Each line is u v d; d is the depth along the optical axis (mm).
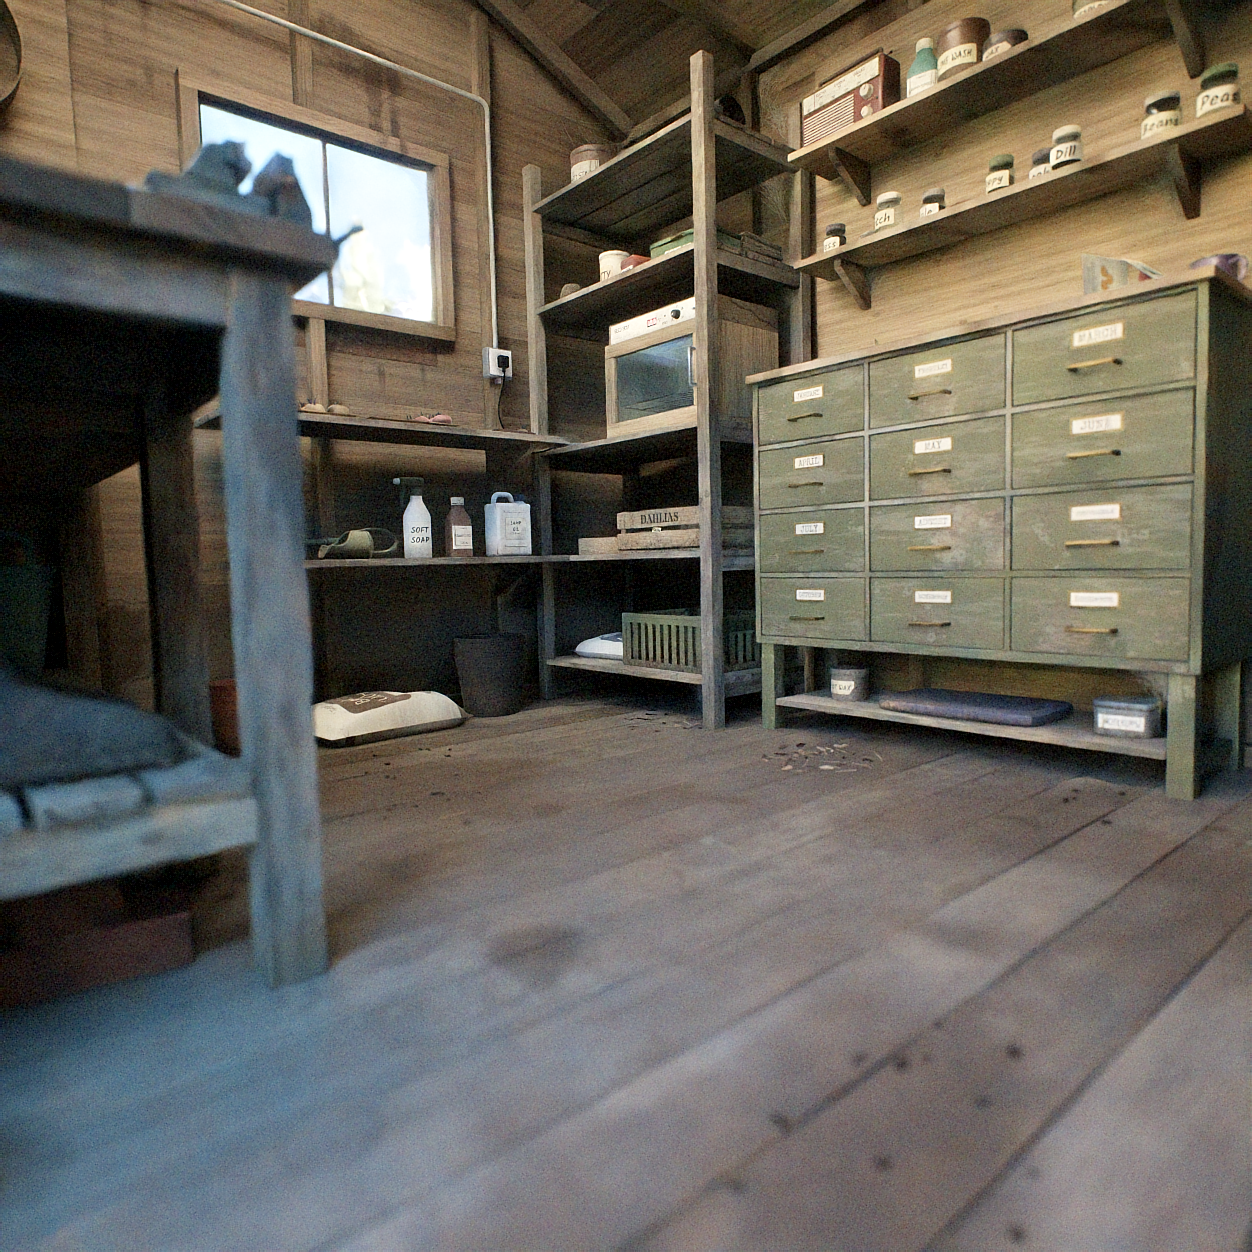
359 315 2537
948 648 1915
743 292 2687
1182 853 1311
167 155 2227
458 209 2789
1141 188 1881
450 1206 627
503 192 2898
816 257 2332
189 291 883
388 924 1124
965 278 2198
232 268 898
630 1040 838
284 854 957
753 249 2509
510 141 2909
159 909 1030
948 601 1909
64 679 1799
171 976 995
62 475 1678
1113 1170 646
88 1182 662
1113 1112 712
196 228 847
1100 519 1656
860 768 1884
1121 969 955
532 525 3028
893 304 2359
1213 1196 617
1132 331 1594
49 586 1759
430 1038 851
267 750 940
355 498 2596
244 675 952
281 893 956
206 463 2317
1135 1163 652
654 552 2496
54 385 1174
